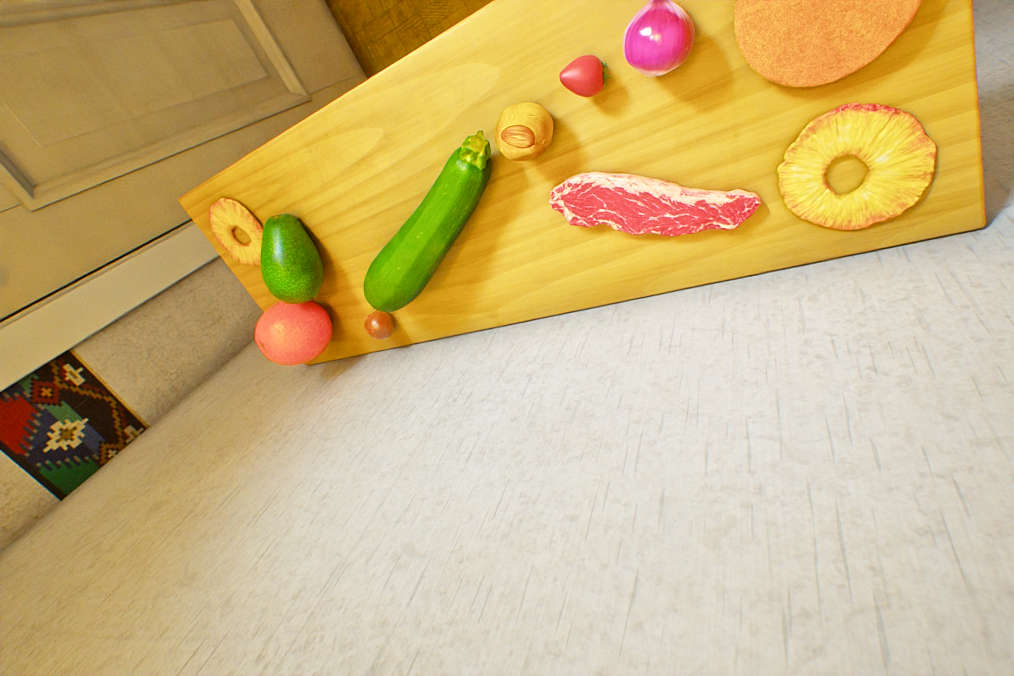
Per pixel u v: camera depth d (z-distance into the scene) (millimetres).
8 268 651
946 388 230
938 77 270
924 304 276
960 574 172
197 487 501
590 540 248
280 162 471
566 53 330
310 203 487
